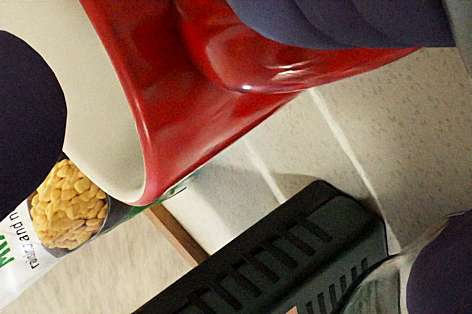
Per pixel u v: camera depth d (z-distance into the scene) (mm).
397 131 257
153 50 140
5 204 79
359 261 291
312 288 281
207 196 430
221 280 286
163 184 160
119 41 136
